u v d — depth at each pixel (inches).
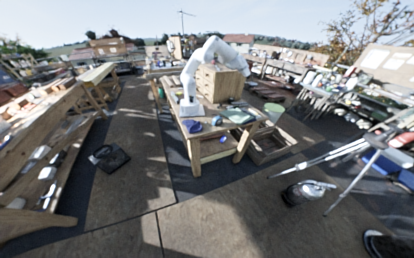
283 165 57.13
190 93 30.15
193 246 33.09
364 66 85.22
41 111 35.27
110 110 94.37
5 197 19.95
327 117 95.87
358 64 88.43
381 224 35.15
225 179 51.46
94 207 39.69
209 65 39.21
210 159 48.96
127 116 87.16
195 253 31.74
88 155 58.44
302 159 60.10
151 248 32.09
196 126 29.29
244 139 43.46
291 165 57.15
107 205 40.71
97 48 155.50
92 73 88.27
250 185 49.13
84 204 40.36
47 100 42.17
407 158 45.59
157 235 34.88
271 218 39.36
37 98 44.17
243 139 44.08
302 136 74.63
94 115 66.90
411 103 57.88
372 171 53.90
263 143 68.16
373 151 55.57
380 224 35.18
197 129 28.54
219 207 42.31
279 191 47.07
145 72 74.77
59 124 77.91
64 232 32.64
